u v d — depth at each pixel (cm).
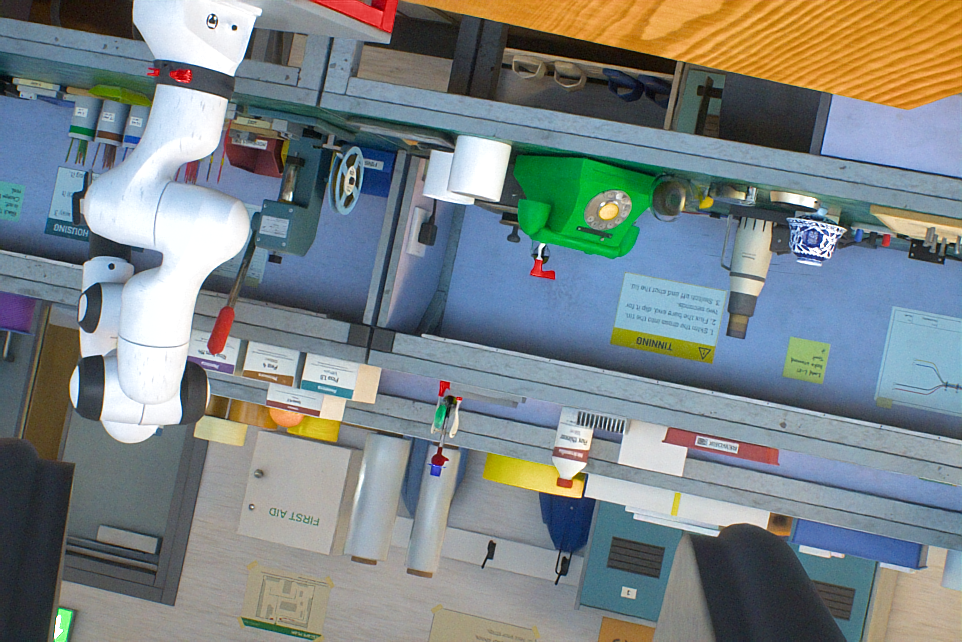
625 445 460.8
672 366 468.0
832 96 388.8
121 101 456.1
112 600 864.5
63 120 506.0
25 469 6.6
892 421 456.2
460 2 262.3
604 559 771.3
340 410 476.2
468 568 831.2
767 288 464.4
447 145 415.6
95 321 429.9
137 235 378.2
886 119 386.2
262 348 472.1
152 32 373.3
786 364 462.2
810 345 461.3
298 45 862.7
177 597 858.2
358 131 439.7
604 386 444.6
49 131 506.6
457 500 834.1
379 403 492.0
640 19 249.7
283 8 371.9
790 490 468.8
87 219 380.2
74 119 467.8
